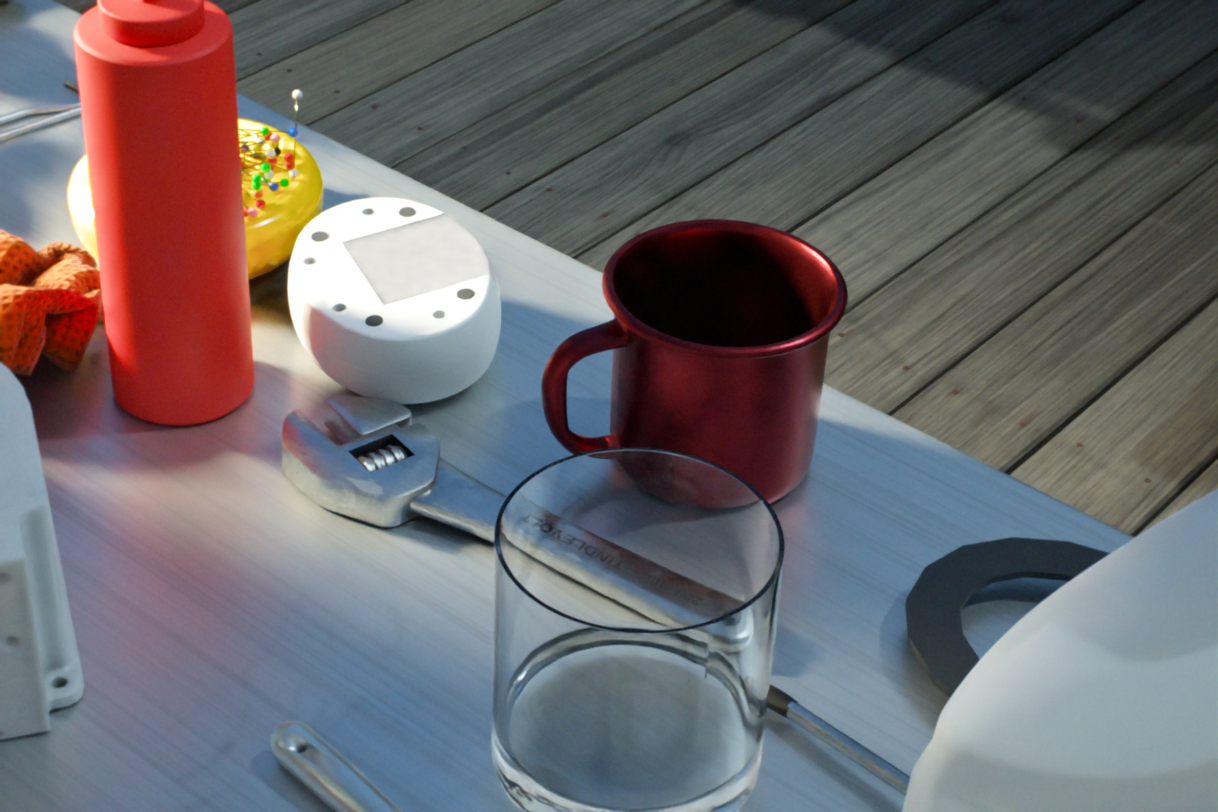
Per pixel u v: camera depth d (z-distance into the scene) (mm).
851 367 2462
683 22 3091
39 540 731
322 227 931
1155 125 2917
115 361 878
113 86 797
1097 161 2838
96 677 772
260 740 751
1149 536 486
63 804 725
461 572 823
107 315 869
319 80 2921
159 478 859
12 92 1088
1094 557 824
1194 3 3202
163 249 835
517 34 3045
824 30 3089
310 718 760
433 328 879
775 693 768
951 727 479
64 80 1094
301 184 972
